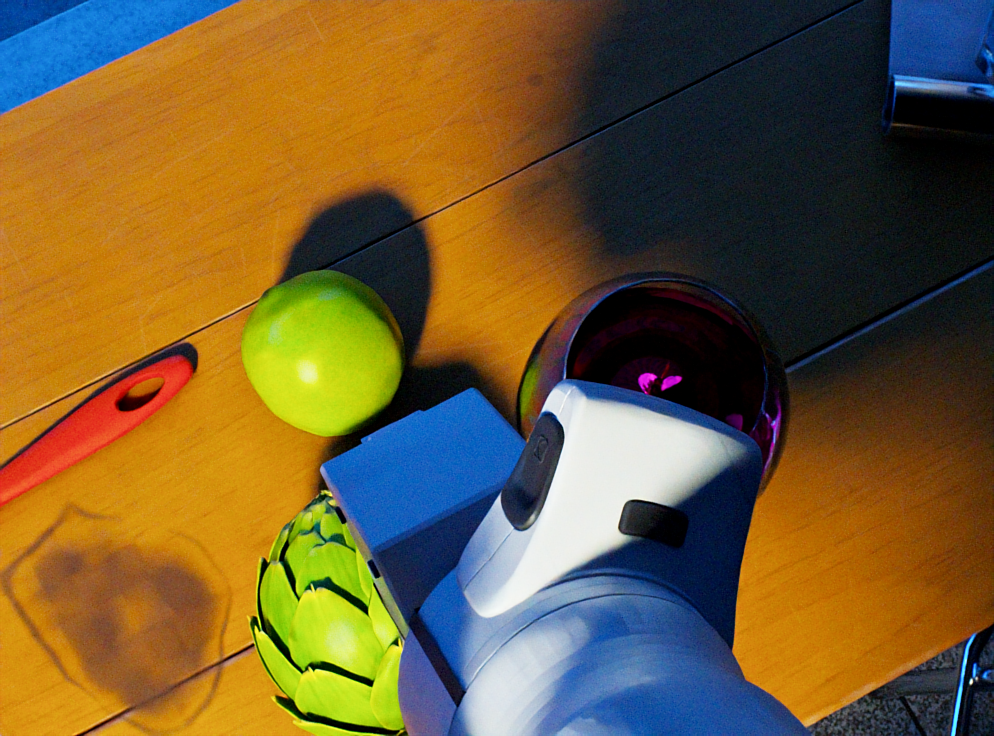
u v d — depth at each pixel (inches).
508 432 22.28
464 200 33.06
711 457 19.92
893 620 31.15
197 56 33.76
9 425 32.10
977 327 32.48
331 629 27.39
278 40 33.85
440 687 19.20
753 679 30.90
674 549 19.77
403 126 33.42
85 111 33.48
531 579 19.10
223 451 31.87
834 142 33.36
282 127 33.41
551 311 32.53
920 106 32.40
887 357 32.33
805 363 32.31
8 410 32.05
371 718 27.90
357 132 33.39
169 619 31.11
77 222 32.93
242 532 31.51
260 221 32.95
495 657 18.61
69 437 31.57
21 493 31.47
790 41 33.87
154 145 33.31
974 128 32.47
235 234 32.88
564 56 33.78
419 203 33.04
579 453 19.26
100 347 32.34
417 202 33.05
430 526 21.16
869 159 33.28
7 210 32.99
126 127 33.40
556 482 19.21
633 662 17.86
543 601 18.96
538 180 33.16
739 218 32.98
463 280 32.67
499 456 21.85
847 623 31.14
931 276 32.72
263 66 33.71
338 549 27.73
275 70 33.69
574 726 17.07
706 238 32.89
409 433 23.21
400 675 20.34
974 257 32.81
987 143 32.74
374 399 30.35
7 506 31.61
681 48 33.82
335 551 27.72
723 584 20.08
